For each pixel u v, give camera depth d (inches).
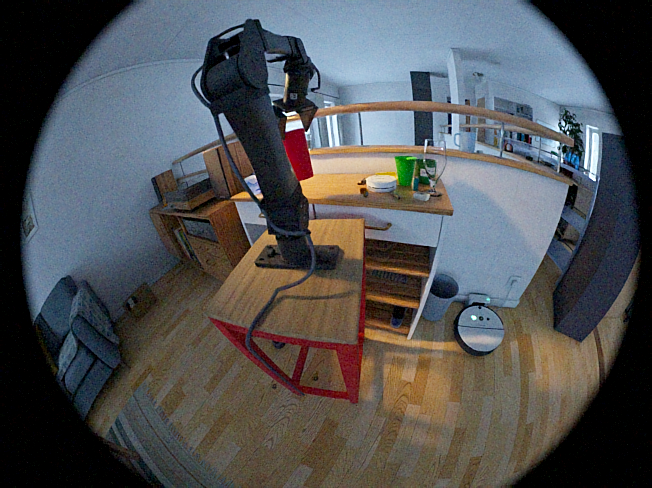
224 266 39.76
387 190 23.46
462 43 47.98
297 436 19.87
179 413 19.12
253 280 14.61
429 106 22.74
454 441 13.54
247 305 12.34
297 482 11.16
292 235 14.86
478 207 27.59
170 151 58.12
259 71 6.95
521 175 20.45
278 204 12.68
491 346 24.90
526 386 15.03
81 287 21.07
